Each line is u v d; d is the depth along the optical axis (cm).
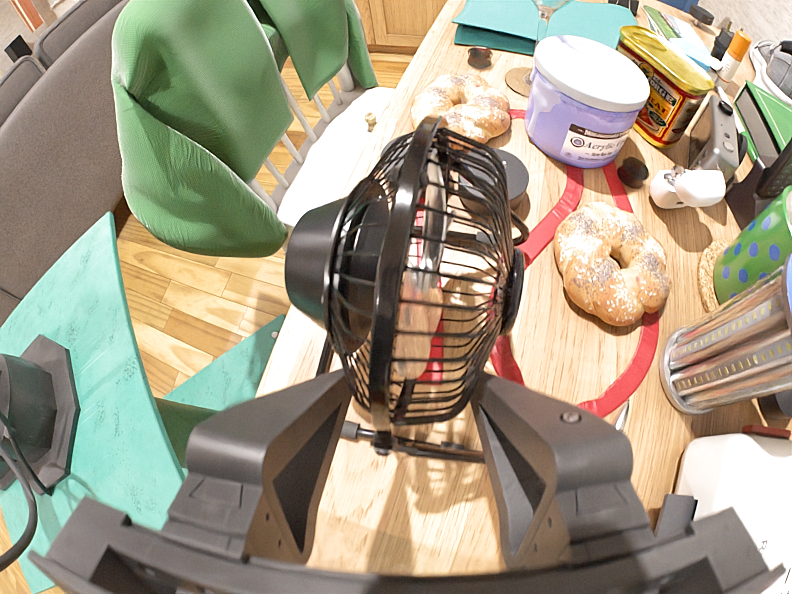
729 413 18.7
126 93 32.0
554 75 21.5
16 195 69.0
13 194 67.7
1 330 35.3
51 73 66.2
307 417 9.1
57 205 87.4
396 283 9.0
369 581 5.1
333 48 60.5
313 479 9.9
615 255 23.2
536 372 21.8
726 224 24.5
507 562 8.5
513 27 34.4
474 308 9.8
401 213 9.1
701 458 15.3
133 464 27.2
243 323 105.4
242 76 44.1
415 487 19.8
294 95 146.2
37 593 19.4
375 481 20.1
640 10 41.0
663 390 20.3
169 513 5.5
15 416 22.4
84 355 32.1
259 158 54.7
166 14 28.3
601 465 6.3
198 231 47.1
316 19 53.3
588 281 21.3
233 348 101.3
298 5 48.6
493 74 33.2
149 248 121.1
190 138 42.9
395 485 19.9
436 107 27.7
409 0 120.6
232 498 6.2
